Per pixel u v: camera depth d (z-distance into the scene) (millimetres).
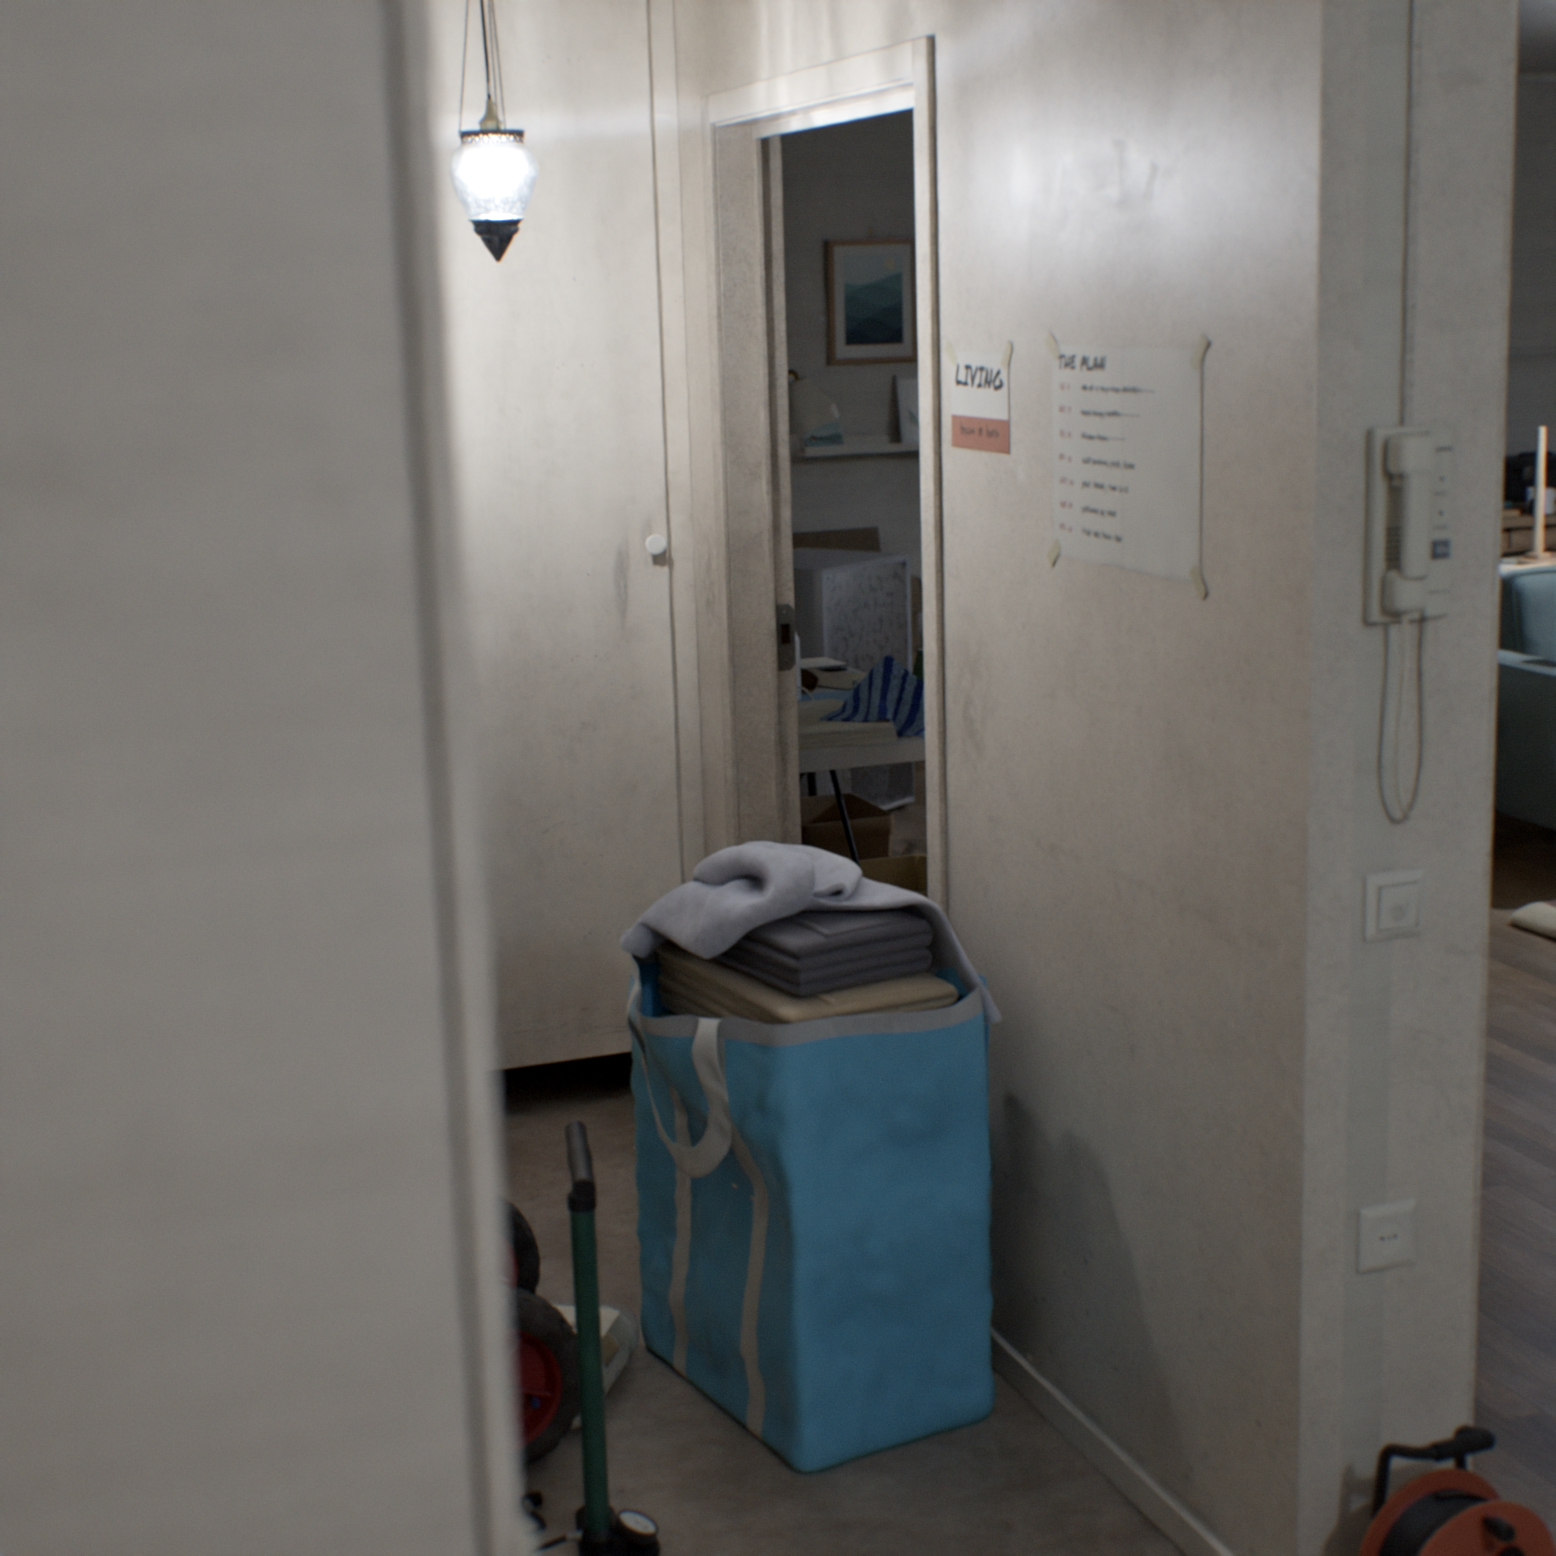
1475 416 2811
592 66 4746
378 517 995
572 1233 3225
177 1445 1039
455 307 4741
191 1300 1029
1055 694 3451
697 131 4738
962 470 3685
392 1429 1071
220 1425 1044
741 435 4758
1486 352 2800
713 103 4593
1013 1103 3734
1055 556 3403
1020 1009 3674
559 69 4725
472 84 4673
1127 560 3200
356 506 991
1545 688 6774
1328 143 2680
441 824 1037
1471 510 2833
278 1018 1019
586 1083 5328
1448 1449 2870
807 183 8828
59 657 962
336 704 1003
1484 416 2815
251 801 998
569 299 4816
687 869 5150
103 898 985
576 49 4729
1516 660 6951
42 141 924
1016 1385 3795
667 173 4858
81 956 986
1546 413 10111
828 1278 3509
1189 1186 3208
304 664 996
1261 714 2914
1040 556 3454
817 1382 3523
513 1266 3981
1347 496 2772
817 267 8900
